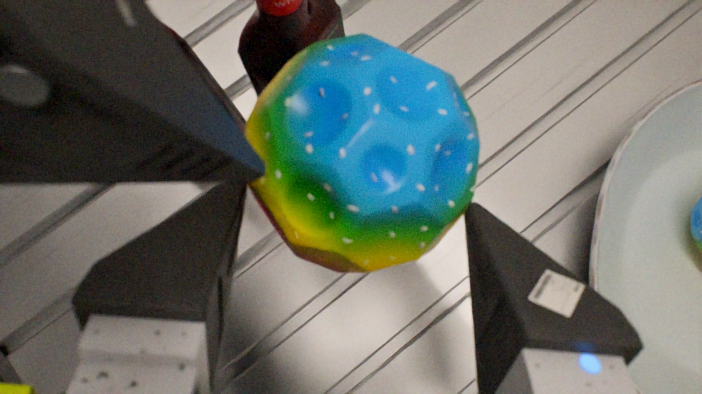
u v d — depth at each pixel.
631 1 0.378
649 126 0.325
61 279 0.348
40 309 0.344
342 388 0.341
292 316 0.343
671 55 0.369
